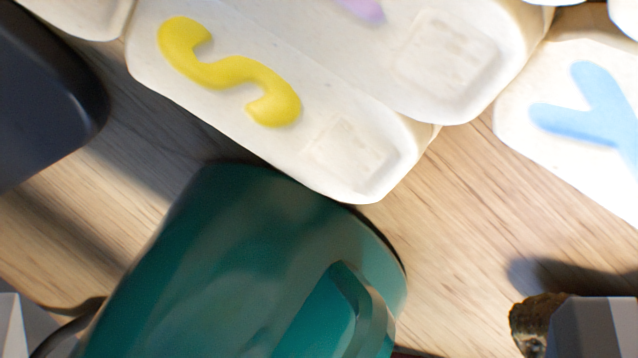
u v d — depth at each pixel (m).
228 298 0.465
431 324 0.527
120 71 0.491
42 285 0.702
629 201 0.385
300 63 0.393
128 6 0.413
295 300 0.469
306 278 0.472
